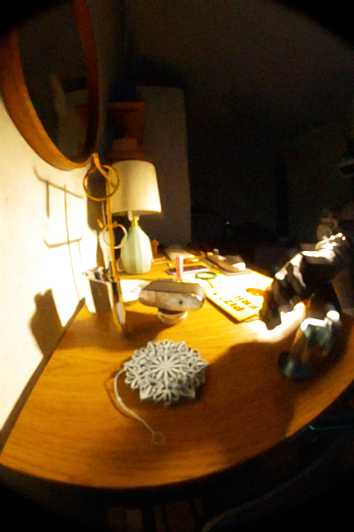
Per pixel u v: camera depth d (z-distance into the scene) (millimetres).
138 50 830
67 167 262
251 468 256
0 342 104
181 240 1334
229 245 1057
